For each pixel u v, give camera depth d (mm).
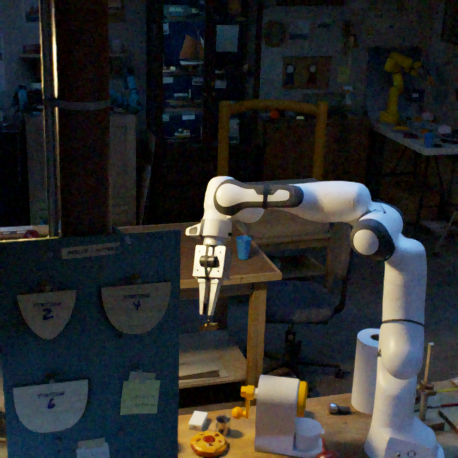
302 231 5243
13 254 1385
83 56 1328
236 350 4225
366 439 2424
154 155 6324
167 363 1536
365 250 2115
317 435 2324
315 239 5273
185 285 3588
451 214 6929
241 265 3775
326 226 5284
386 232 2110
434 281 5647
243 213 2294
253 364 3878
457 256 6109
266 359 4534
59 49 1335
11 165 5879
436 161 6484
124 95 6105
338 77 6958
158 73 6091
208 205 2380
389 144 7305
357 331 4892
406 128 6601
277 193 2214
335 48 6870
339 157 6709
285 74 6806
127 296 1458
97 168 1397
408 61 6614
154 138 6286
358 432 2457
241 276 3654
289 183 5316
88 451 1547
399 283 2155
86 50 1326
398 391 2256
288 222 5192
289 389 2292
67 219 1425
